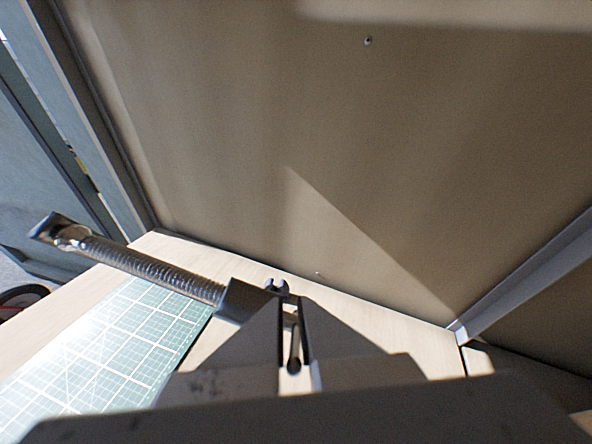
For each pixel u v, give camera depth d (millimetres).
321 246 403
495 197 248
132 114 381
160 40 283
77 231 125
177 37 273
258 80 268
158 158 426
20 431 240
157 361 311
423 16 185
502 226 264
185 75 300
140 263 118
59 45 322
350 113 252
